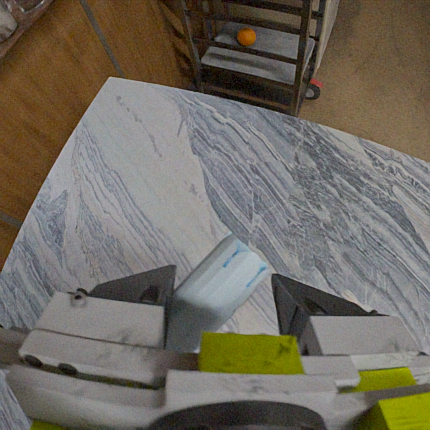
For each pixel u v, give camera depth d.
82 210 0.474
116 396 0.072
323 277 0.397
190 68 1.416
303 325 0.116
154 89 0.539
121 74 0.971
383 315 0.118
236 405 0.067
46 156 0.803
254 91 1.327
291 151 0.463
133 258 0.438
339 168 0.445
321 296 0.140
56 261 0.451
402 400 0.073
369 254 0.399
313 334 0.105
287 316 0.138
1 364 0.096
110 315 0.099
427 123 1.375
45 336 0.084
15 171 0.713
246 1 1.104
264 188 0.449
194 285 0.152
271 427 0.062
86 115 0.541
